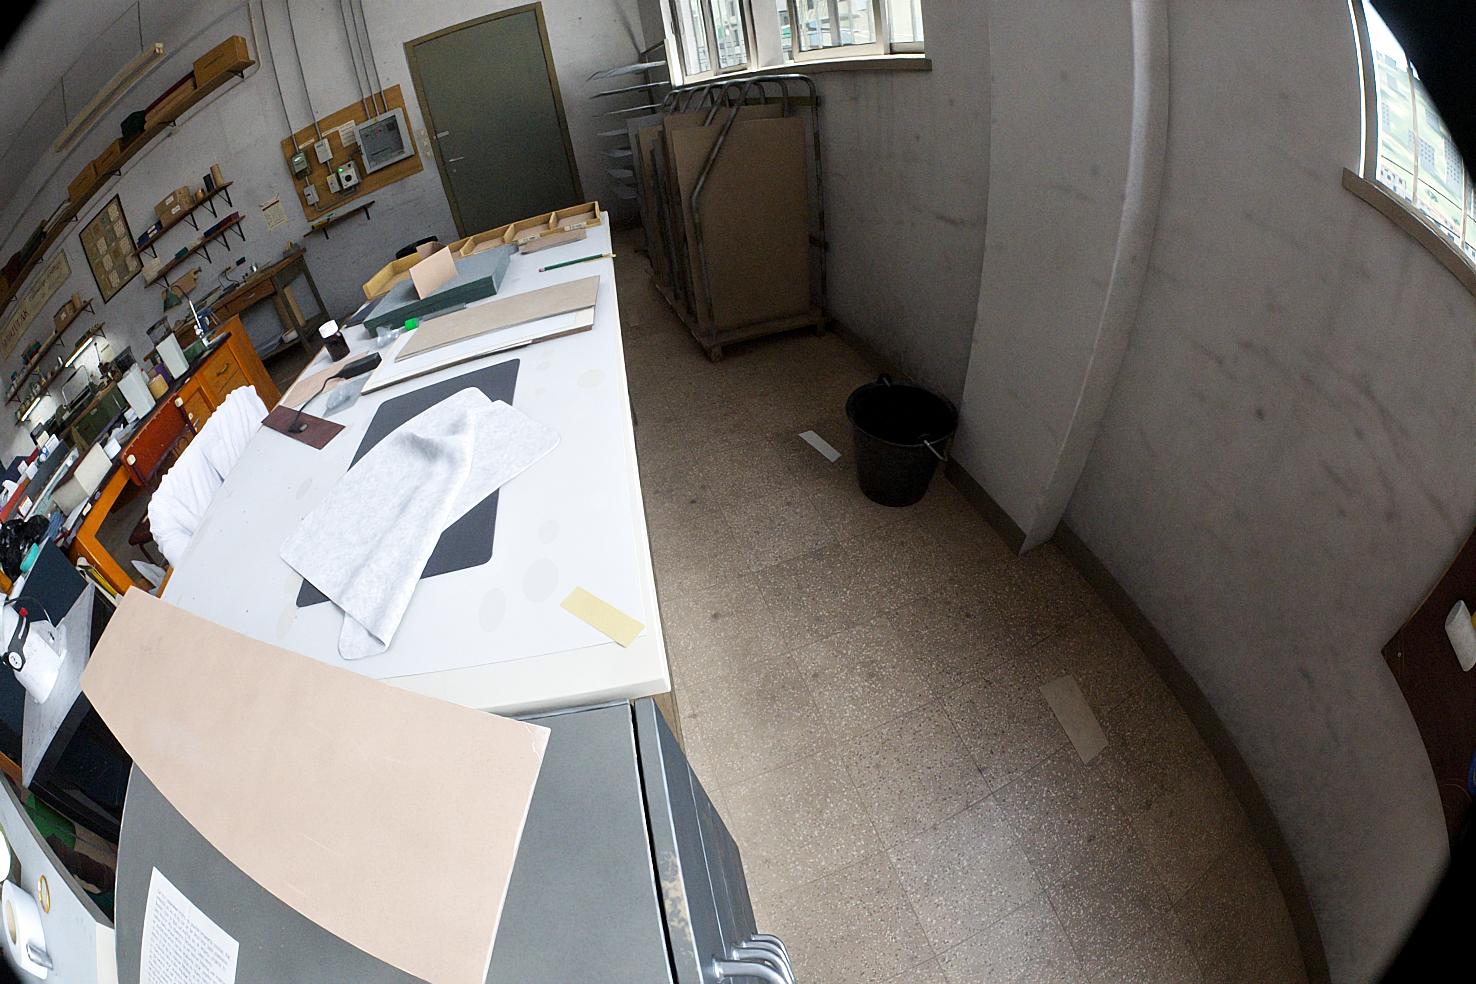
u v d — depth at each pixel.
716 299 2.003
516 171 3.518
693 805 0.376
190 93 1.637
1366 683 0.294
